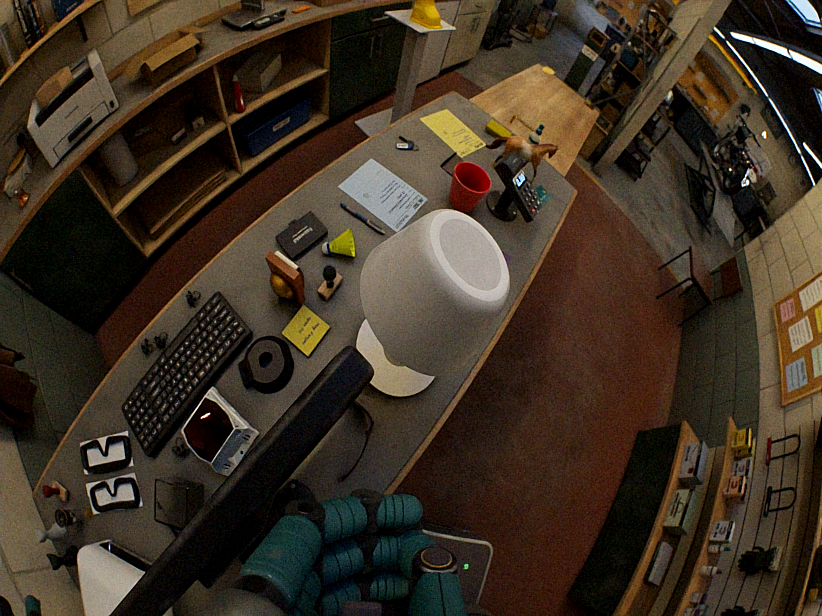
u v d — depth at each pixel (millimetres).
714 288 1895
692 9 1269
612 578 1007
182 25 1034
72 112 597
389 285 336
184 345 544
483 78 2946
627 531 1168
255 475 177
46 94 472
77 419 417
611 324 1962
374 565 191
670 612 652
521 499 1401
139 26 816
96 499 367
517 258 804
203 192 1574
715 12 768
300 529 145
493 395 1602
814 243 642
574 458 1533
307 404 203
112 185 1110
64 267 860
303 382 586
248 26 1124
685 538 929
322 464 533
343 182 790
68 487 344
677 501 1005
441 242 318
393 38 1878
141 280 1440
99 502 368
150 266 1485
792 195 2826
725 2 625
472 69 2990
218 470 448
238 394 549
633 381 1818
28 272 648
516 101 1165
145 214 1410
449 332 322
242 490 171
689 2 1493
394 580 196
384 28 1730
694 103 4261
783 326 876
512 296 754
